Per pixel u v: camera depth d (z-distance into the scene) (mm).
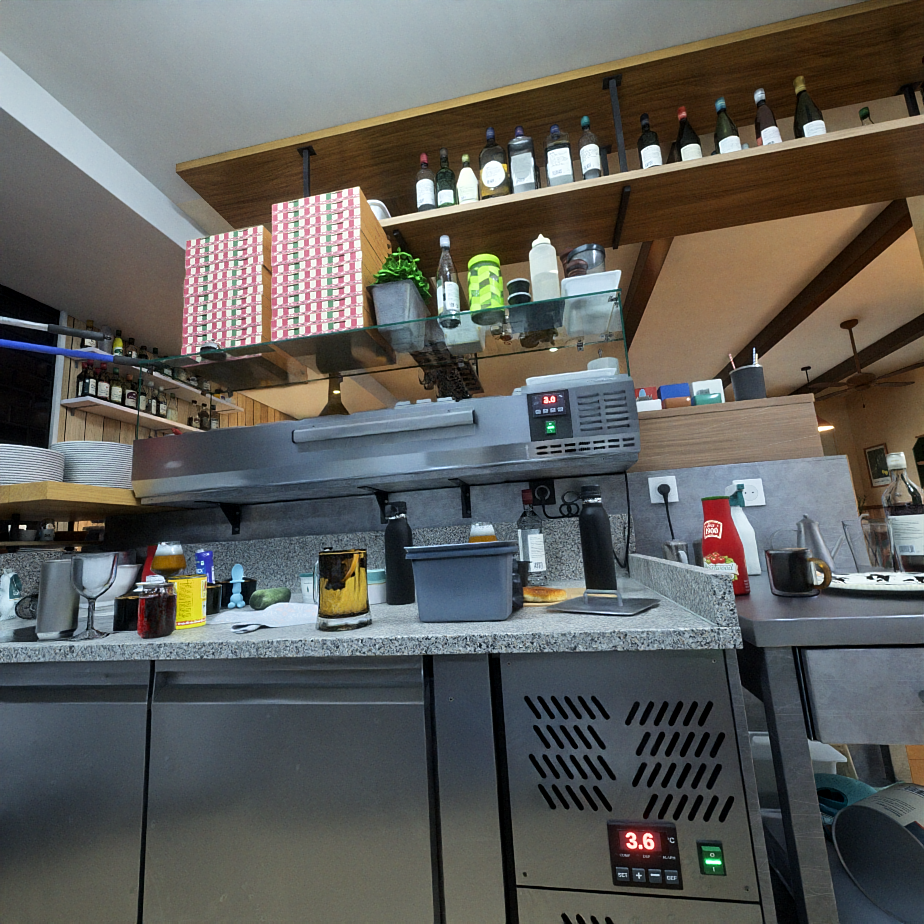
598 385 1352
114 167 2032
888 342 4662
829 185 1794
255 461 1528
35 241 2275
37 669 929
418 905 730
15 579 1465
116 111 1865
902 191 1852
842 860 818
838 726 682
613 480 1573
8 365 2596
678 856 669
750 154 1626
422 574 887
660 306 3781
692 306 3816
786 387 6291
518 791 727
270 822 793
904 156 1672
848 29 1682
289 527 1773
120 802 850
